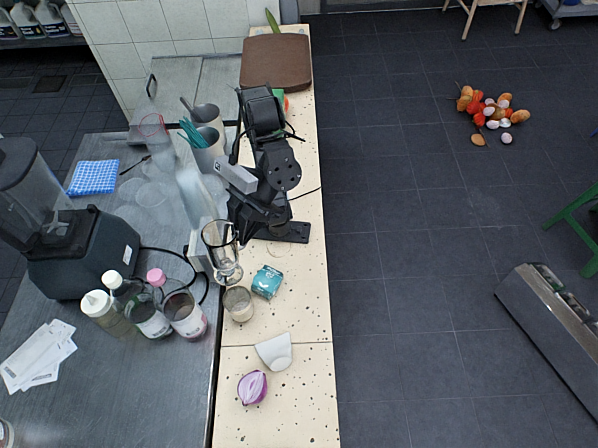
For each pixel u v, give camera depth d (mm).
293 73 1612
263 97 755
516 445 1569
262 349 971
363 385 1721
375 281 2011
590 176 2365
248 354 975
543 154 2483
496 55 3123
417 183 2381
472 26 3384
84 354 969
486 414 1638
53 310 1041
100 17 1824
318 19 3542
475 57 3117
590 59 3049
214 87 1719
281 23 1940
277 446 856
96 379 933
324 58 3182
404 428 1618
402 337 1838
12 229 2287
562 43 3188
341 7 3551
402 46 3244
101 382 929
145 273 1096
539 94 2825
